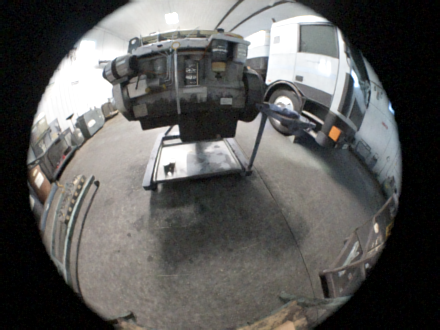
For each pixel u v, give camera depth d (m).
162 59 0.427
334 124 0.906
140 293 0.340
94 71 1.460
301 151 1.778
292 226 0.809
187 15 1.736
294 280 0.435
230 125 0.857
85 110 1.899
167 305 0.324
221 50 0.368
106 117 3.286
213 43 0.344
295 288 0.373
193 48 0.388
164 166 1.132
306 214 0.880
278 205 0.985
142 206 0.914
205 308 0.348
